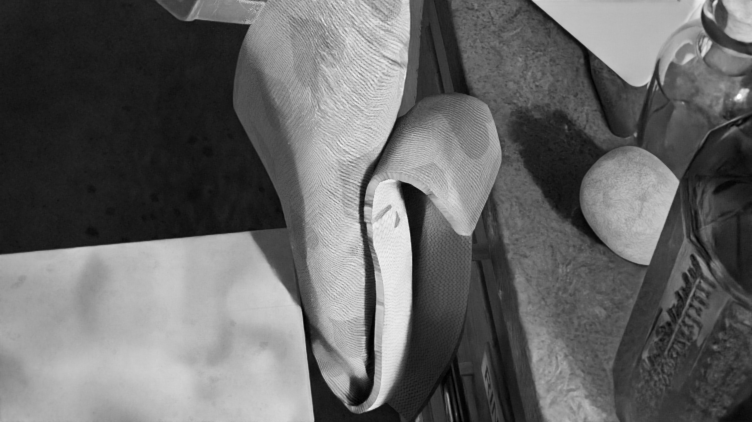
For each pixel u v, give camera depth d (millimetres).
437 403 1104
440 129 612
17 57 1754
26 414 647
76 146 1683
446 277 705
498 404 815
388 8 553
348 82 569
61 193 1646
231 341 670
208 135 1695
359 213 613
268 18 578
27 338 669
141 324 674
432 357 737
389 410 1506
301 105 587
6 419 646
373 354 691
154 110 1713
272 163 649
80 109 1712
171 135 1694
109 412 649
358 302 647
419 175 593
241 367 663
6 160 1670
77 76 1739
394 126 686
